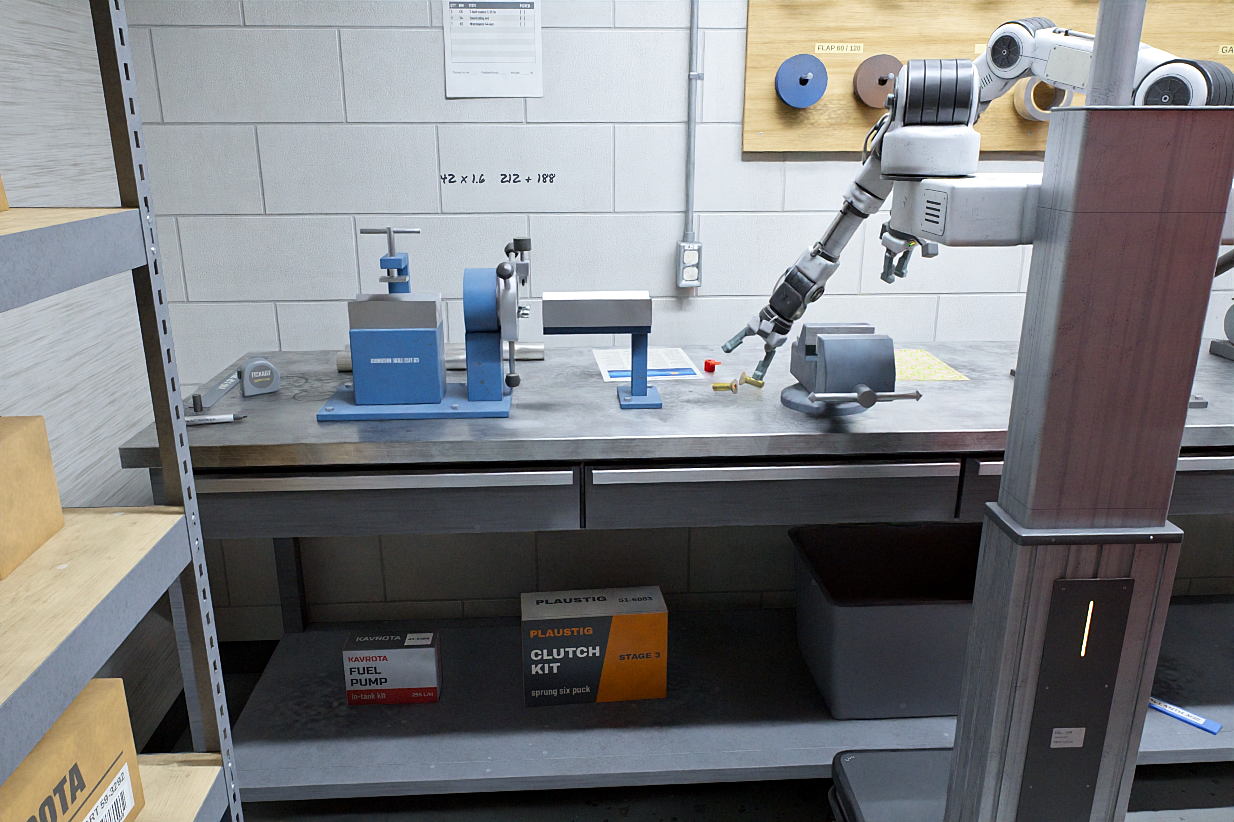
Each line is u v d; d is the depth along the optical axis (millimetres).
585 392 1826
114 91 1076
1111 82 1125
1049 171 1115
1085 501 1177
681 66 2051
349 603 2397
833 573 2217
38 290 871
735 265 2192
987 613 1270
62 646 902
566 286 2183
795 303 1702
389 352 1667
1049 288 1118
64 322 1707
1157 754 1868
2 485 1030
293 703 2018
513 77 2035
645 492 1628
